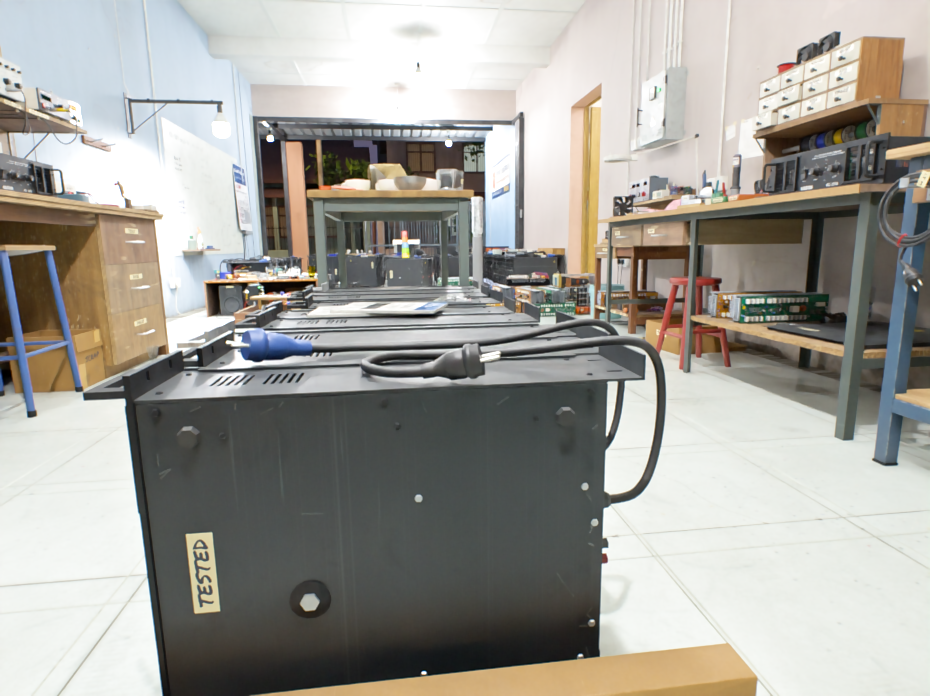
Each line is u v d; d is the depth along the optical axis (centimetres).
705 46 368.9
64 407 226.7
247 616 59.0
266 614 59.3
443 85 884.2
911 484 144.8
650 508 133.5
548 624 64.1
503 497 60.6
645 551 114.9
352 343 75.6
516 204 906.1
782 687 79.3
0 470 162.0
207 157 646.8
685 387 245.6
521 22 638.9
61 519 131.8
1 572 110.3
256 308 513.7
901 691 78.3
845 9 255.8
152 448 54.7
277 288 571.8
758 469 155.7
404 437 57.9
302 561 58.8
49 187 232.2
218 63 704.7
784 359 301.8
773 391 237.1
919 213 144.6
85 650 88.4
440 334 91.8
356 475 57.9
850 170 176.4
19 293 265.1
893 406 153.3
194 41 619.1
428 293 171.5
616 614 95.4
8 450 178.3
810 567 108.5
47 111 278.1
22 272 263.7
